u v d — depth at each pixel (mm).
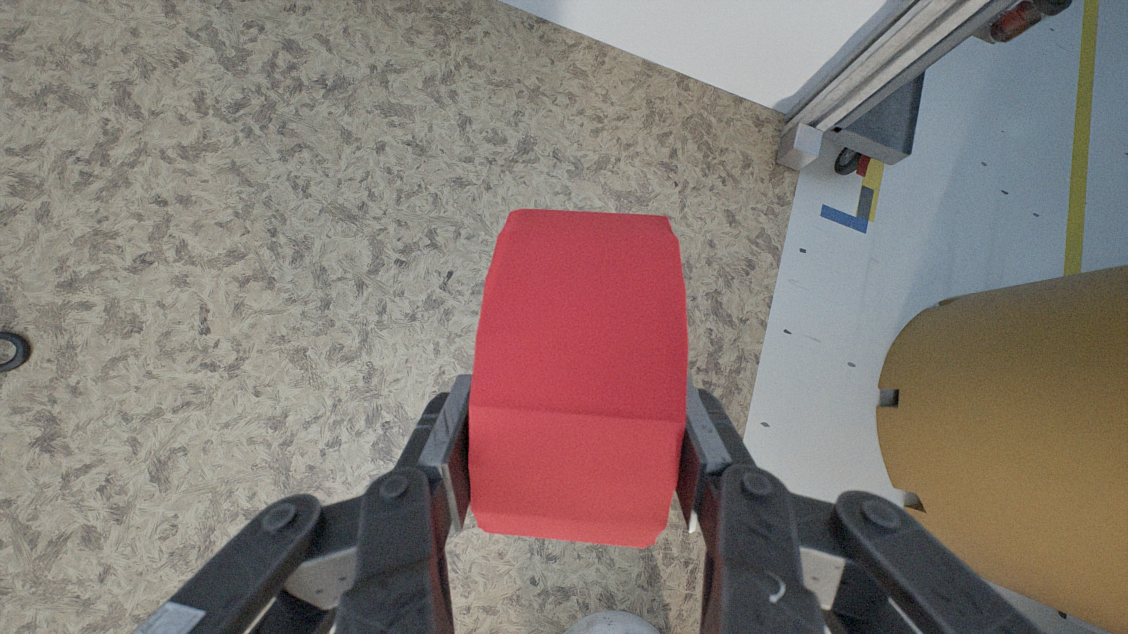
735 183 511
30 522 355
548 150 484
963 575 57
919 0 364
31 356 376
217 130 434
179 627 54
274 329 408
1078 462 812
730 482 73
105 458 370
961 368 1061
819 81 478
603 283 95
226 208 422
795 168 523
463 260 446
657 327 91
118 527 362
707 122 521
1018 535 937
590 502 94
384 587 53
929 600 54
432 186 456
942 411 1071
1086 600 883
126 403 380
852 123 1196
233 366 397
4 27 423
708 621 60
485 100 484
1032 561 937
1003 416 940
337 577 70
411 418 411
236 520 375
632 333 90
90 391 377
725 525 65
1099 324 854
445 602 73
